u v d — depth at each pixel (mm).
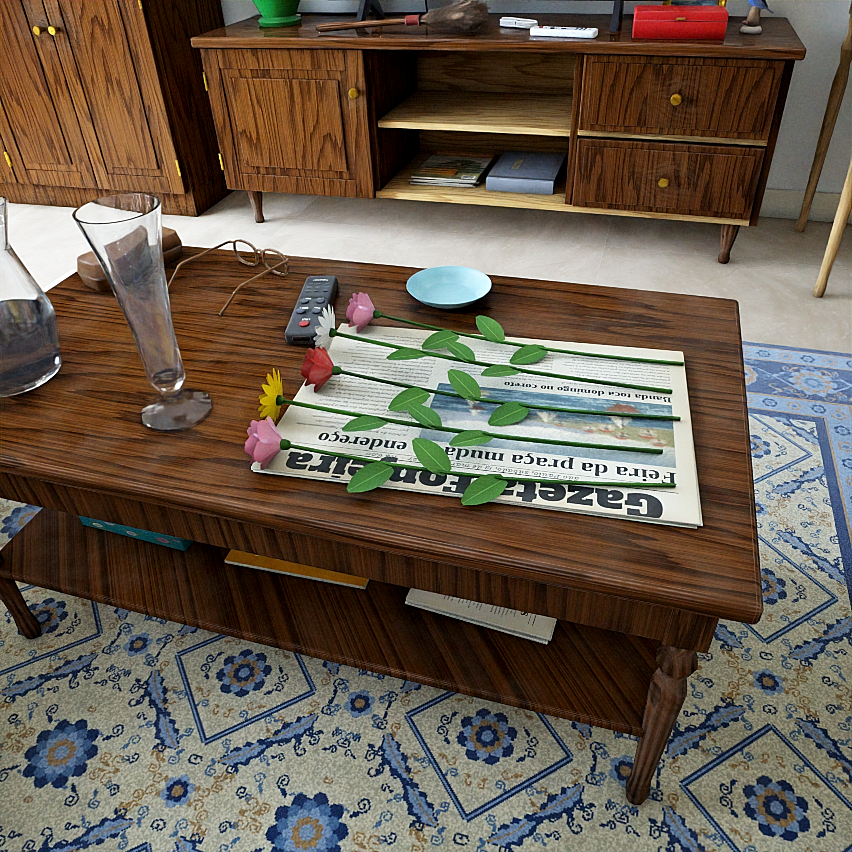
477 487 690
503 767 919
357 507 690
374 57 2005
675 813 864
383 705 995
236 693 1017
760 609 581
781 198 2279
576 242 2213
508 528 661
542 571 625
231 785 912
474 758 930
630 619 668
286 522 687
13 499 859
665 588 600
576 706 810
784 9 1992
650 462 717
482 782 904
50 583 982
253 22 2227
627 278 2008
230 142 2224
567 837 848
